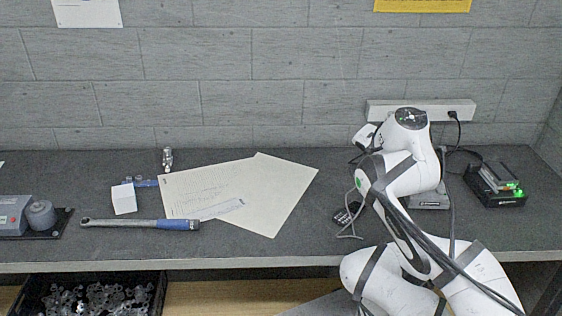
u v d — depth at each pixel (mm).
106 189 1495
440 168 847
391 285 938
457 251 736
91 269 1243
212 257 1242
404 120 848
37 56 1489
